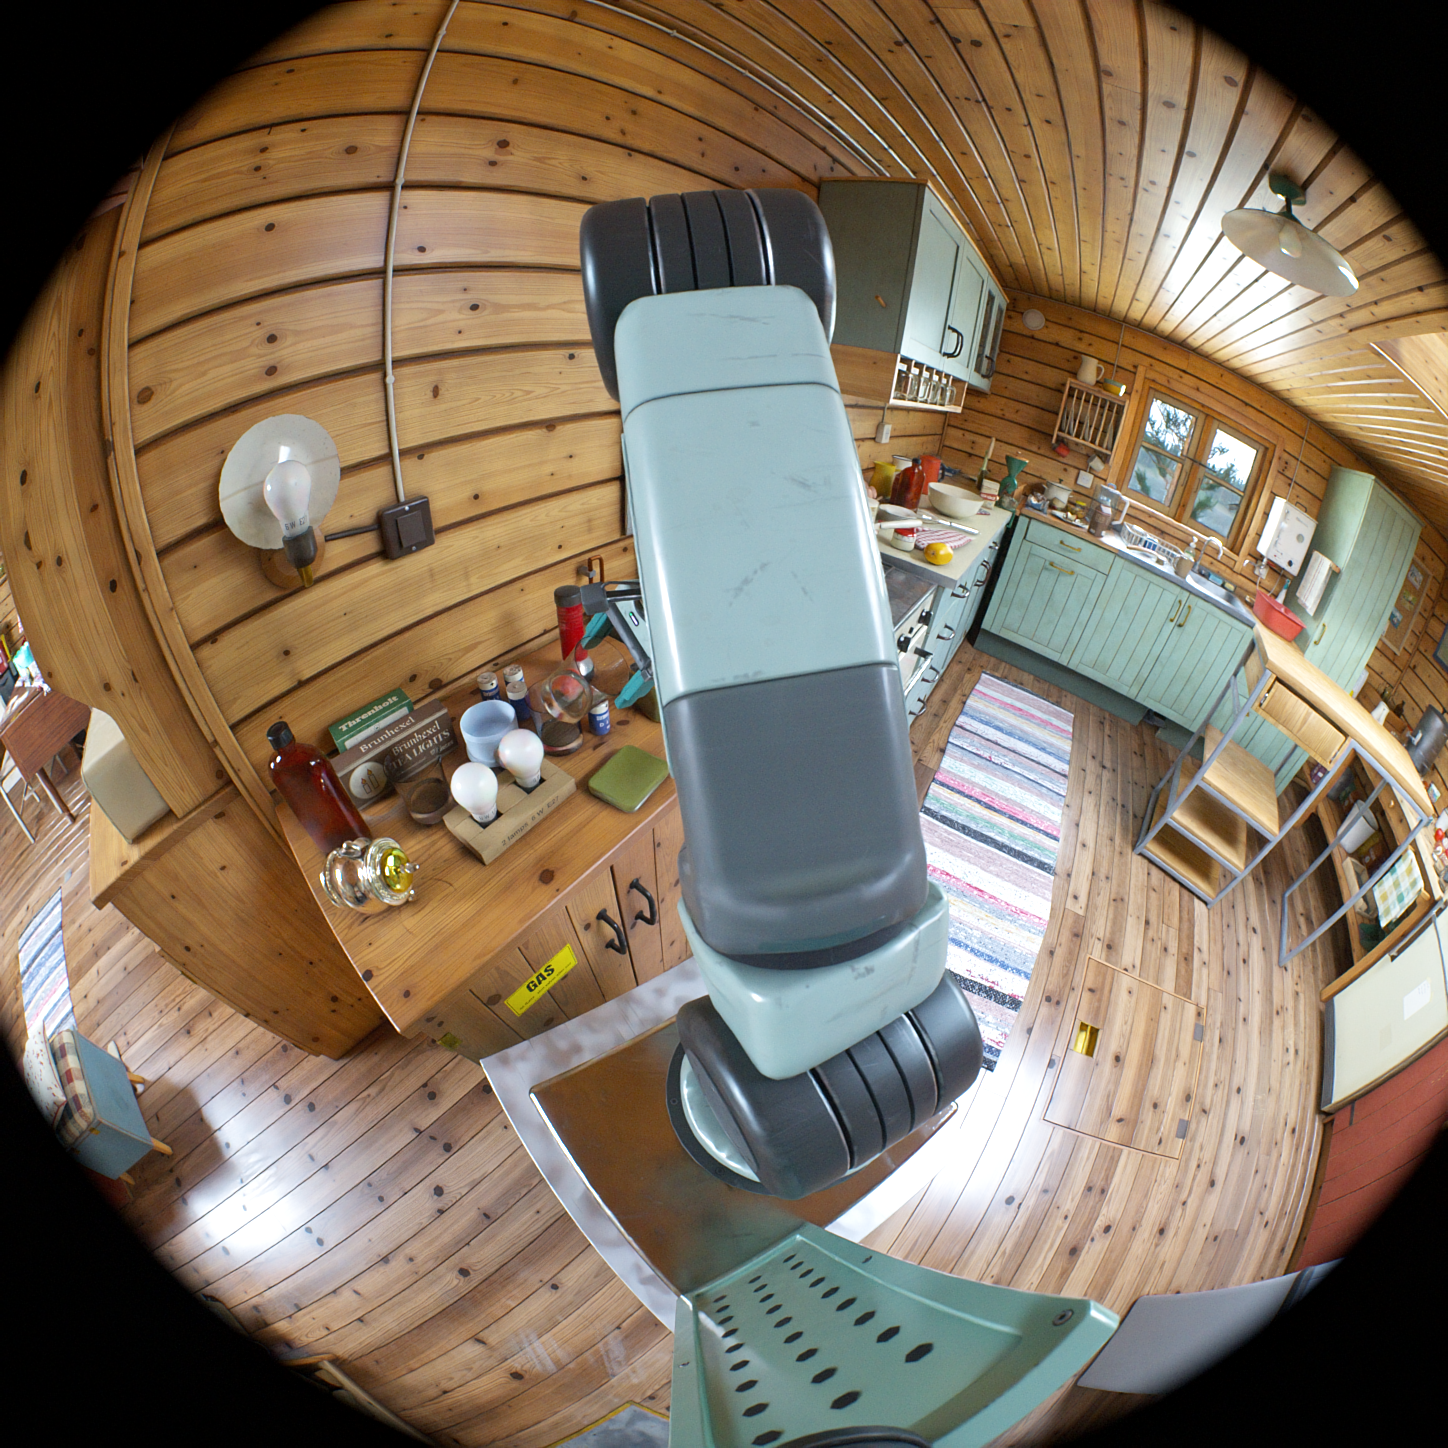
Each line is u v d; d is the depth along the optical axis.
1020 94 0.346
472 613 0.795
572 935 0.635
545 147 0.393
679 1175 0.235
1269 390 1.323
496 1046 0.568
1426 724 0.819
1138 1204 0.564
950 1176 0.777
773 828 0.145
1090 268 1.215
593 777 0.682
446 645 0.774
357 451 0.493
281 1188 0.395
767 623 0.143
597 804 0.668
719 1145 0.204
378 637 0.651
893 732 0.148
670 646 0.143
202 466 0.304
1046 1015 1.132
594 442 0.843
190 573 0.344
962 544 1.480
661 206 0.122
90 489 0.166
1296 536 1.502
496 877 0.553
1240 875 1.257
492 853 0.565
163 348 0.170
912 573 1.319
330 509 0.498
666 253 0.127
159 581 0.299
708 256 0.130
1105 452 2.044
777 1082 0.153
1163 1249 0.388
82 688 0.225
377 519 0.569
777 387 0.140
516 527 0.795
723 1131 0.212
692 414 0.139
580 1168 0.228
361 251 0.322
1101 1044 1.028
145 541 0.262
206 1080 0.508
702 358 0.138
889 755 0.147
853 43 0.316
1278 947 1.170
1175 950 1.260
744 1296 0.130
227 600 0.408
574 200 0.514
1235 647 1.774
